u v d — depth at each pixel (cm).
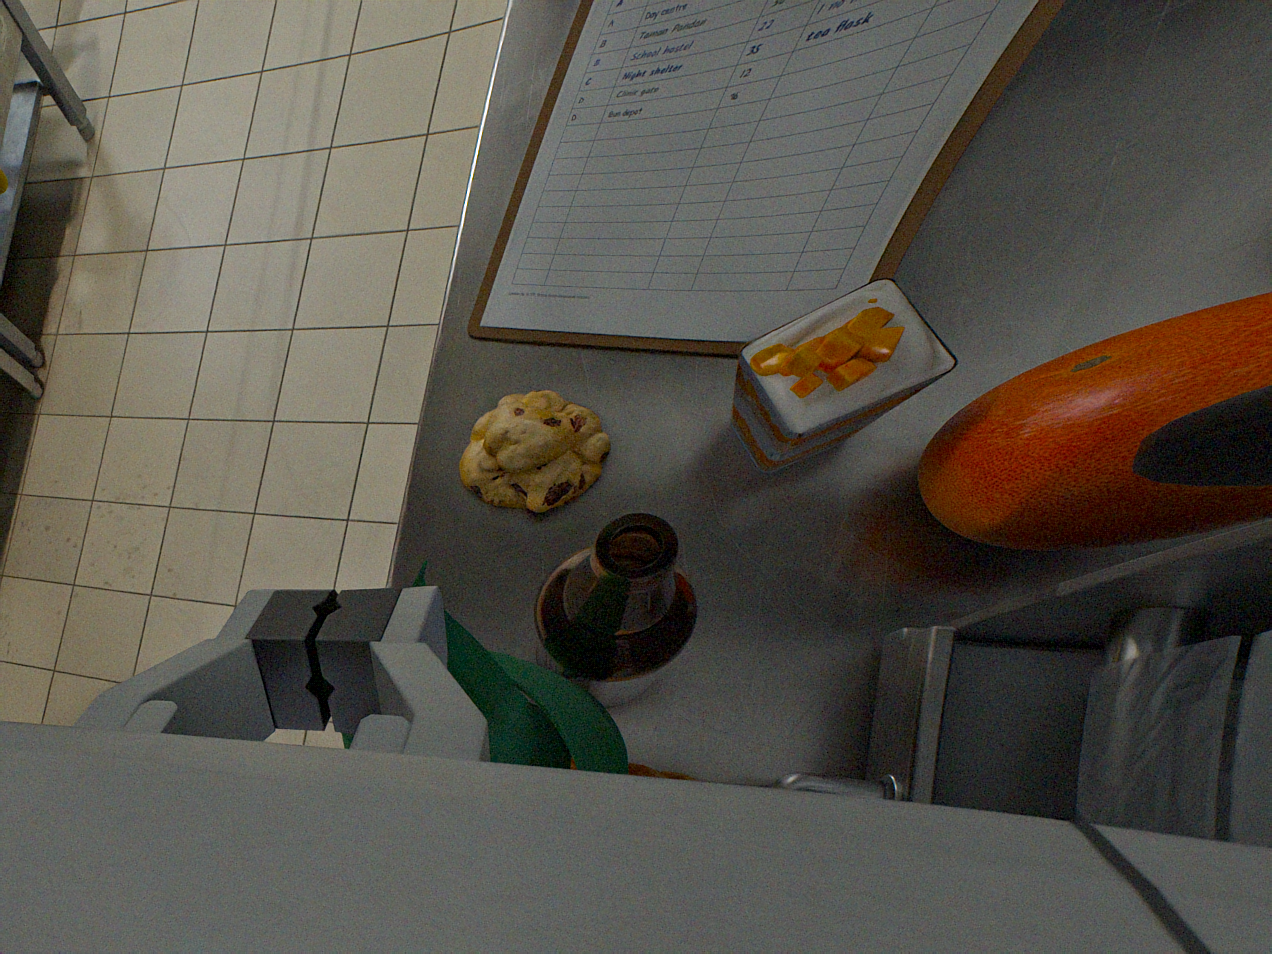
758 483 49.7
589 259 55.5
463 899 5.8
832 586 47.4
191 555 162.6
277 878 6.4
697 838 5.8
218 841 6.9
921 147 50.0
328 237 163.2
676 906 5.4
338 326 158.6
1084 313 46.5
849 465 48.2
